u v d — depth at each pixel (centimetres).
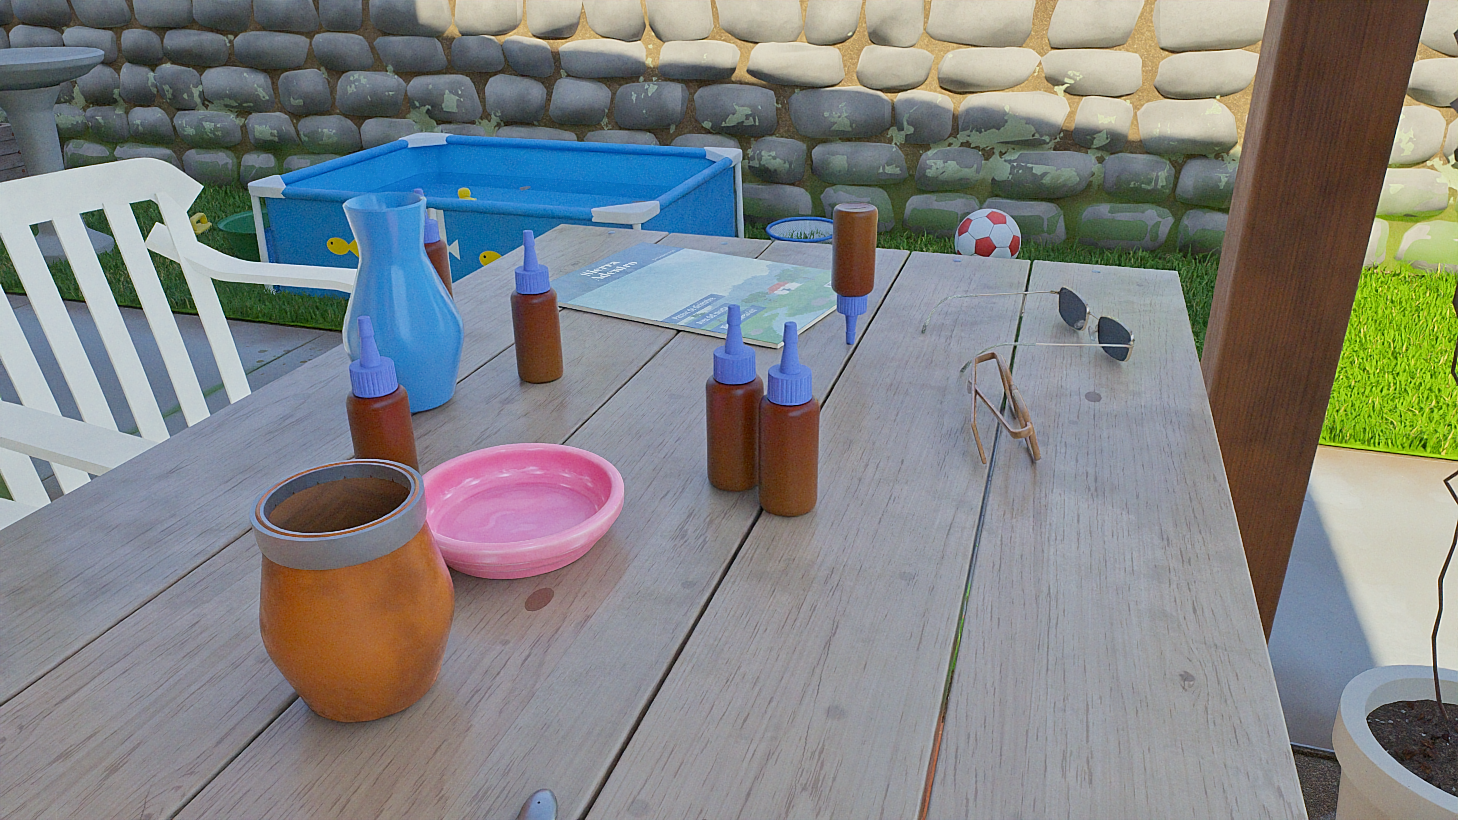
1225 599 54.0
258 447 71.1
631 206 292.5
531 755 44.1
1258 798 41.6
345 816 41.1
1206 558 57.6
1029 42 355.1
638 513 62.5
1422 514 205.5
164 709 46.9
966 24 356.7
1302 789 141.5
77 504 64.1
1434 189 333.2
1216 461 68.1
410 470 46.2
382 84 432.1
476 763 43.7
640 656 50.1
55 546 59.6
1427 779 114.0
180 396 139.1
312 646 42.4
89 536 60.6
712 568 57.0
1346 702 121.8
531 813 40.1
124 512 63.1
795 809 41.3
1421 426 237.2
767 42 379.9
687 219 328.0
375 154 377.9
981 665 49.3
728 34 385.1
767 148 394.7
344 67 437.1
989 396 77.9
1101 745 44.4
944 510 62.6
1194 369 82.4
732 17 379.2
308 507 46.4
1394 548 194.3
